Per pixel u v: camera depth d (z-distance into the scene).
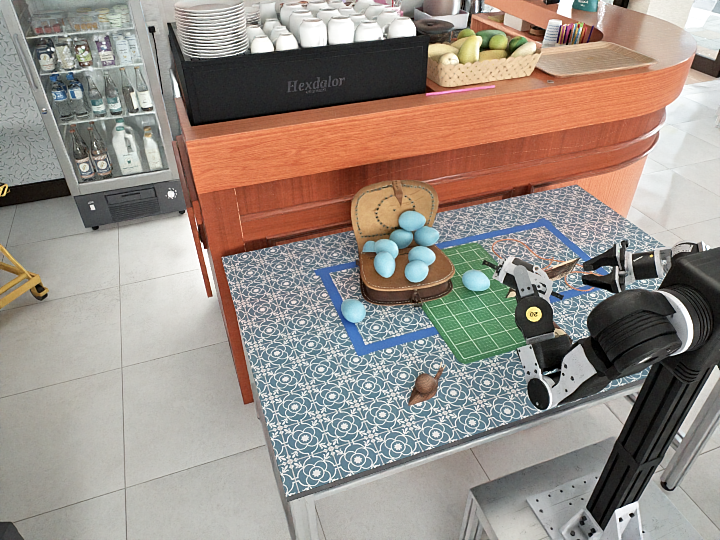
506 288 1.531
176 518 1.788
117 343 2.437
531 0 2.848
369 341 1.373
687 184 3.559
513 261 1.004
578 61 1.991
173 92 3.312
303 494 1.056
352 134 1.632
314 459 1.105
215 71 1.513
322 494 1.099
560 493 1.330
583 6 2.636
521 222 1.811
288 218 1.769
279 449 1.125
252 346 1.363
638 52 2.012
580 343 0.859
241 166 1.567
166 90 3.322
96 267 2.894
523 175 2.020
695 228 3.141
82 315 2.590
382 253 1.466
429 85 1.806
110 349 2.408
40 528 1.765
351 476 1.078
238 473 1.917
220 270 1.750
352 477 1.082
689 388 0.905
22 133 3.211
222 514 1.797
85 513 1.804
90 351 2.399
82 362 2.347
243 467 1.935
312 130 1.579
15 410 2.145
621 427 2.055
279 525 1.766
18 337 2.474
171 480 1.897
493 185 1.997
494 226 1.793
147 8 3.039
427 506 1.813
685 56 2.038
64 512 1.808
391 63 1.680
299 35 1.600
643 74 1.894
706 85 5.072
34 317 2.581
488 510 1.307
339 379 1.274
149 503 1.830
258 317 1.449
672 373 0.843
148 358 2.362
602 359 0.821
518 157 1.962
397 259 1.539
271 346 1.362
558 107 1.846
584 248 1.688
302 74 1.603
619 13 2.598
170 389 2.223
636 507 1.144
